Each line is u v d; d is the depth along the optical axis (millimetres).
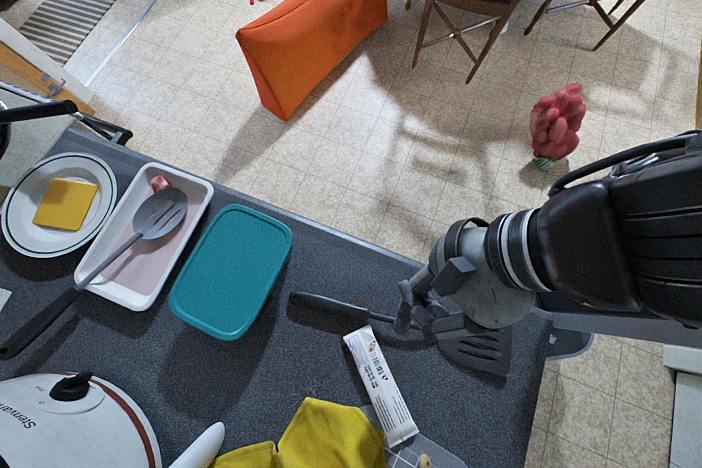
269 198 1429
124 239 427
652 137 1475
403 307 280
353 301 398
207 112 1584
